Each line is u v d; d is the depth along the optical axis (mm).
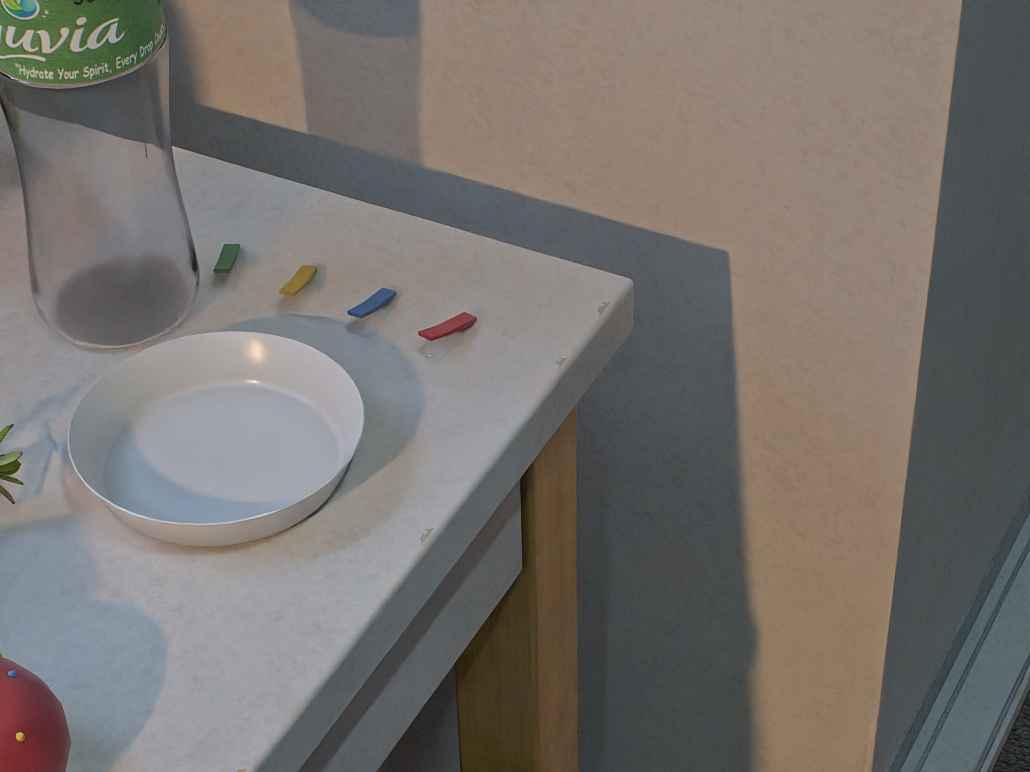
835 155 985
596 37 1008
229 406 891
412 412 890
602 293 946
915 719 1590
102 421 874
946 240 1264
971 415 1475
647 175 1041
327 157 1129
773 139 996
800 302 1042
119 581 822
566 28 1013
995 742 1622
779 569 1150
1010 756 1726
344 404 874
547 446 968
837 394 1064
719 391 1098
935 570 1515
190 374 897
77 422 859
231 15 1103
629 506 1175
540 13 1015
